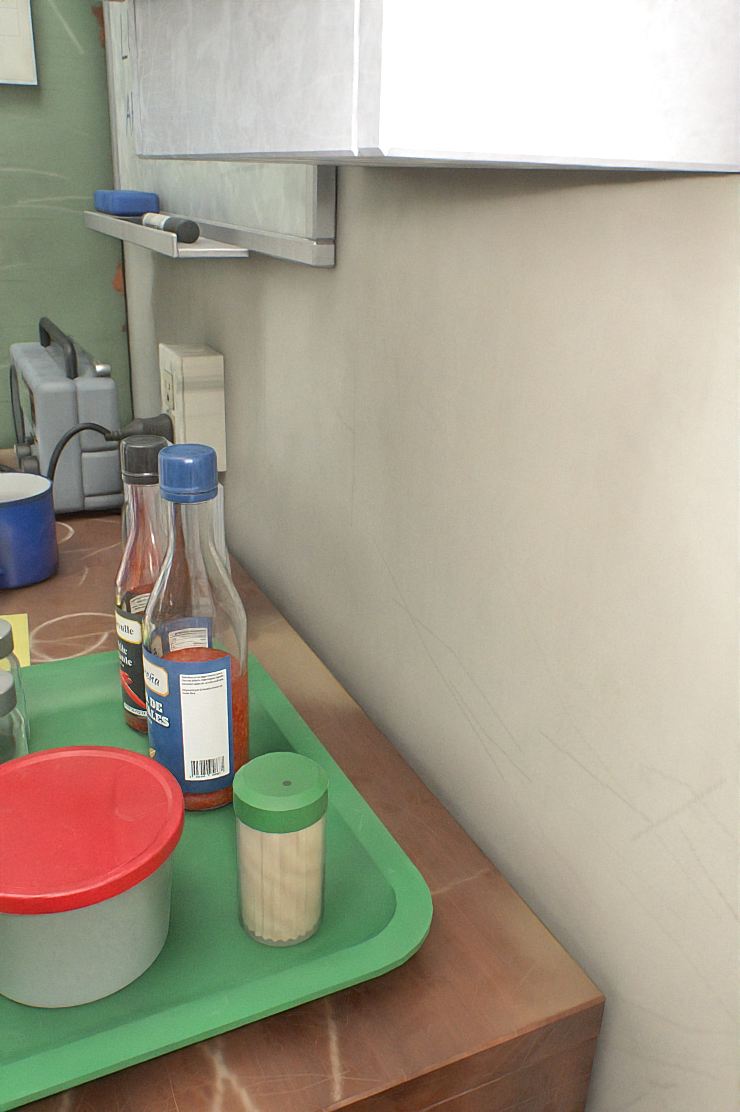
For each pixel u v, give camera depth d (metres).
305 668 0.681
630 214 0.346
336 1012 0.401
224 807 0.523
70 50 1.077
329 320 0.615
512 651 0.463
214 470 0.465
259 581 0.839
